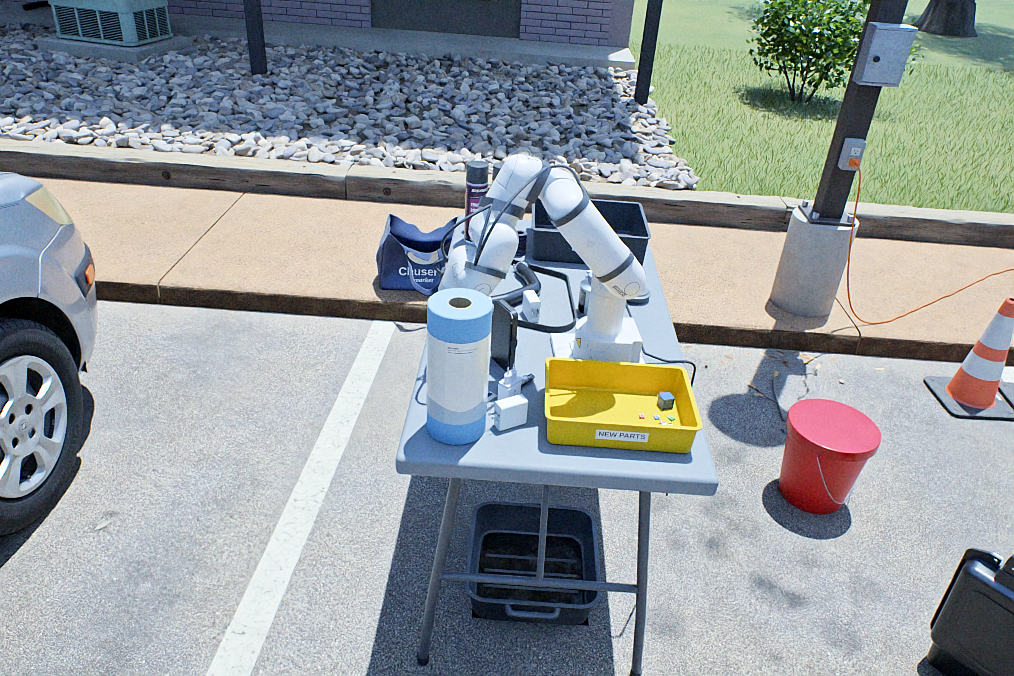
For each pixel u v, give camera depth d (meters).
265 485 2.377
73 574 2.037
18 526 2.078
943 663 1.925
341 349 3.078
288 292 3.267
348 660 1.870
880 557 2.287
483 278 1.479
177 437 2.545
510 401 1.481
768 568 2.219
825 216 3.219
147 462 2.431
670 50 8.876
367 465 2.488
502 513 2.245
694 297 3.465
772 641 2.001
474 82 6.241
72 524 2.188
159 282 3.278
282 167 4.198
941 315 3.474
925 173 5.323
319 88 5.645
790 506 2.454
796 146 5.628
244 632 1.919
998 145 6.122
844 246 3.212
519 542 2.235
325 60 6.506
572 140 4.886
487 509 2.236
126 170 4.177
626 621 2.025
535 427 1.511
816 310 3.357
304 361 2.986
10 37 6.495
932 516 2.457
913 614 2.109
